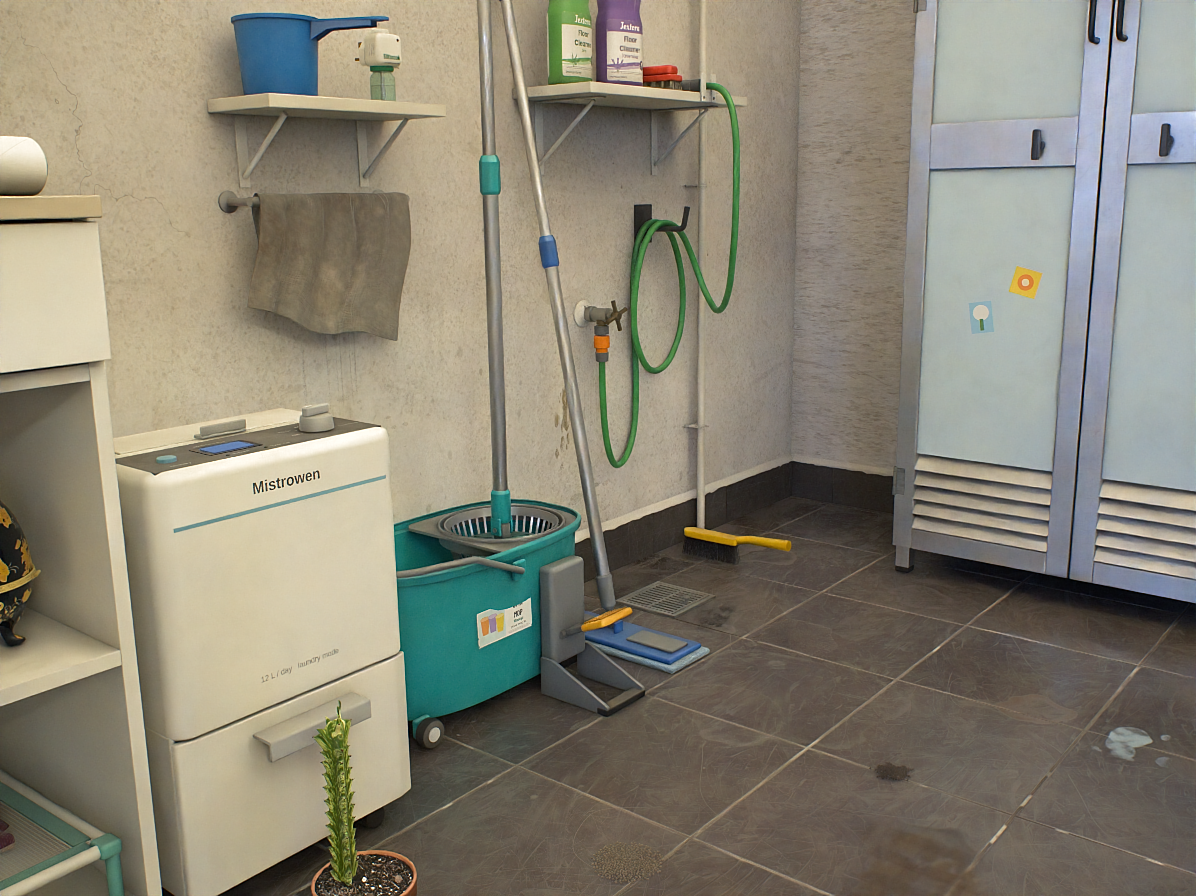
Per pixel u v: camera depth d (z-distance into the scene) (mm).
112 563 1109
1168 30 1907
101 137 1478
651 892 1323
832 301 2860
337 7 1735
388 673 1415
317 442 1295
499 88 2021
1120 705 1781
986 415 2221
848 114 2746
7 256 979
